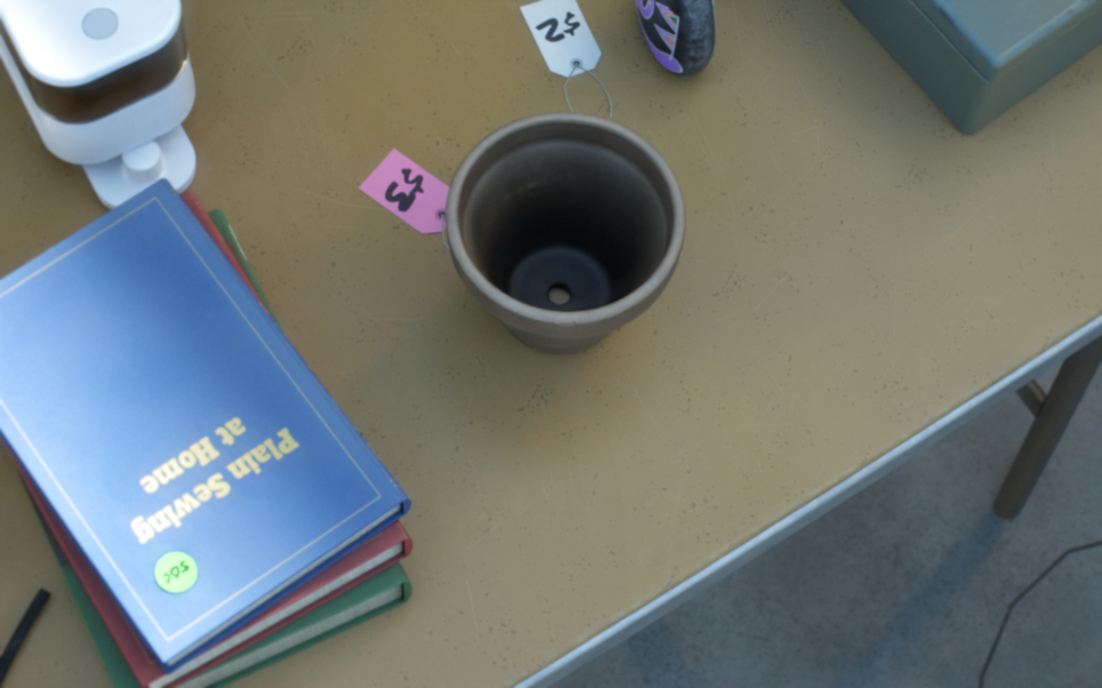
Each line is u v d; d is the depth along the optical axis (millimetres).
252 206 1234
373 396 1193
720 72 1292
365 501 1080
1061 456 2012
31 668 1115
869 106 1290
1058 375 1727
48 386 1091
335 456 1088
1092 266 1258
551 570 1160
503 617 1147
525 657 1139
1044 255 1258
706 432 1198
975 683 1916
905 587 1949
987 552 1968
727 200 1258
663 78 1288
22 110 1248
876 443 1203
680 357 1216
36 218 1221
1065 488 1999
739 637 1919
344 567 1087
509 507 1172
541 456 1186
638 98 1281
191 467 1080
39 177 1232
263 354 1107
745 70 1294
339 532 1072
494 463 1182
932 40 1255
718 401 1206
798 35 1307
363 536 1092
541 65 1285
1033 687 1918
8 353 1097
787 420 1205
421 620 1143
